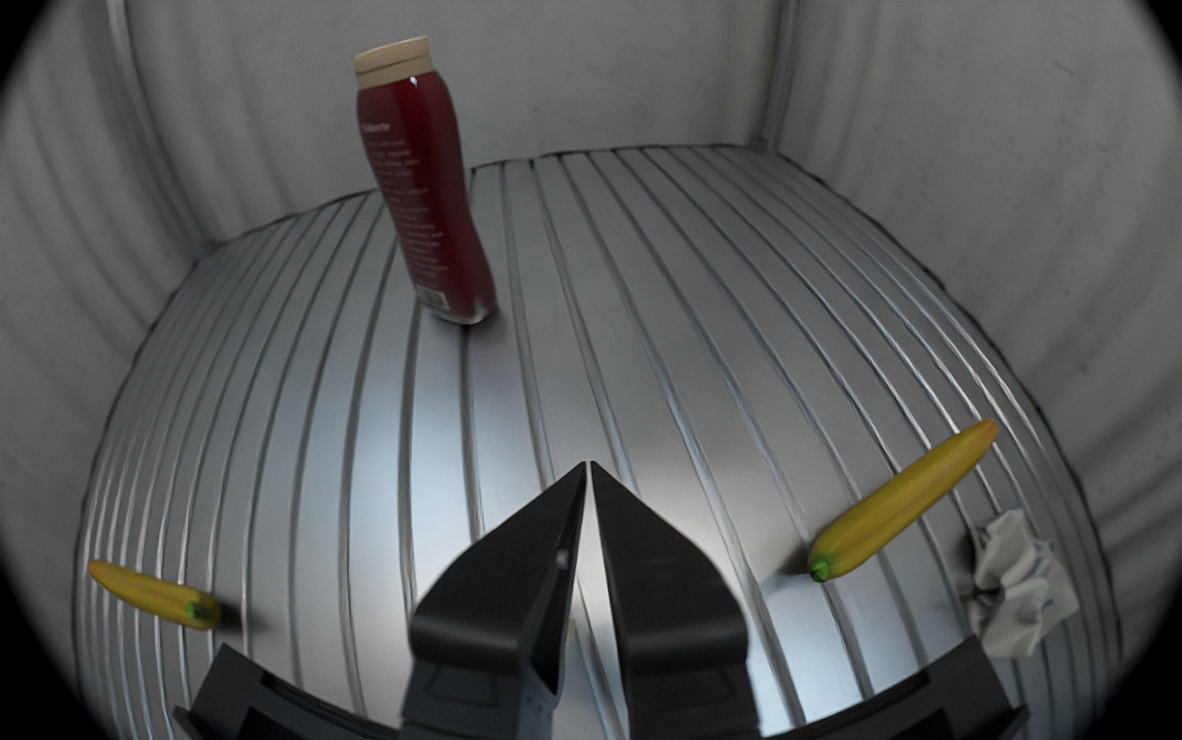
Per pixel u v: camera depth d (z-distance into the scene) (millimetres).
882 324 325
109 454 165
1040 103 138
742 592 173
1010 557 112
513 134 577
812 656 135
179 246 416
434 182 222
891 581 161
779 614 159
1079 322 158
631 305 358
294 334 322
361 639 141
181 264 419
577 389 281
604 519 77
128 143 218
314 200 538
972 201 298
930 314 336
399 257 410
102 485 132
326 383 280
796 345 308
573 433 255
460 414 264
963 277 334
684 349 307
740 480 226
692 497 220
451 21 400
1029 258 227
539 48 477
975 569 135
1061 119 119
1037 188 189
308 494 207
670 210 471
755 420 259
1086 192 119
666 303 346
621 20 463
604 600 175
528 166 587
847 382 277
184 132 313
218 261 456
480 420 261
